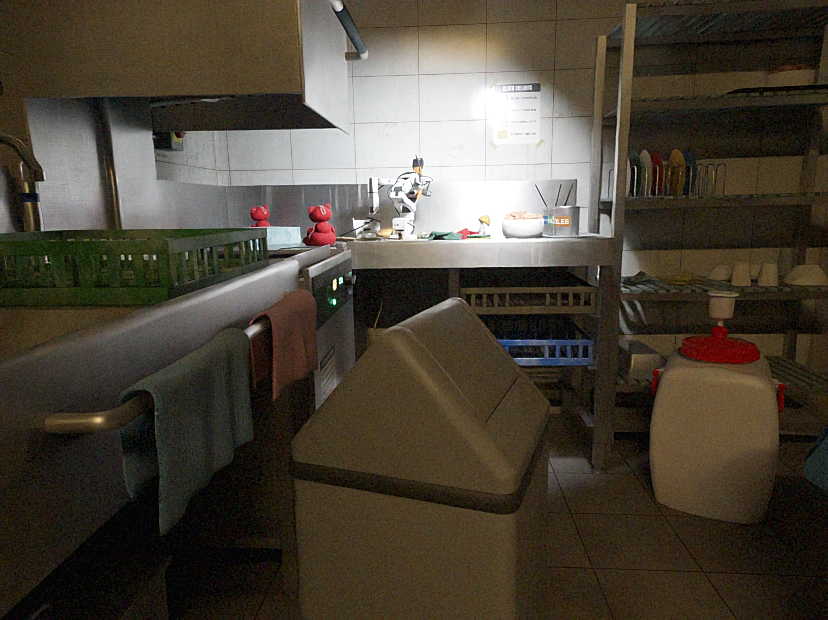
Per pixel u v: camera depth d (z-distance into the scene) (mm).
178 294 928
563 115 2647
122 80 1378
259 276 1138
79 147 1615
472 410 850
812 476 980
